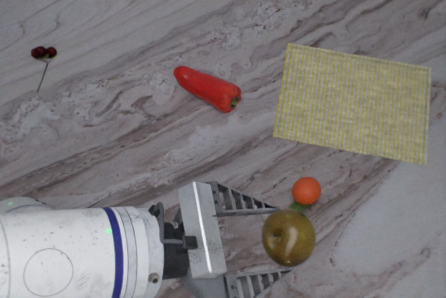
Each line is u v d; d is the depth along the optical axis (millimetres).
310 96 1083
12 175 1013
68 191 1004
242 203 636
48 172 1016
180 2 1160
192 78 1042
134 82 1089
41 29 1128
